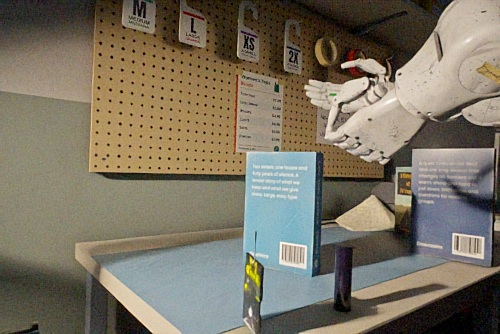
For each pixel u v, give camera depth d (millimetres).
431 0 1305
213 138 983
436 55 348
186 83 928
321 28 1258
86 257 702
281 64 1139
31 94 734
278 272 606
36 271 742
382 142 451
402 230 1029
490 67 314
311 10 1252
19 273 724
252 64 1065
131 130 840
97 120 792
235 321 407
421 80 361
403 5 1191
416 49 1606
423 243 771
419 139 1763
